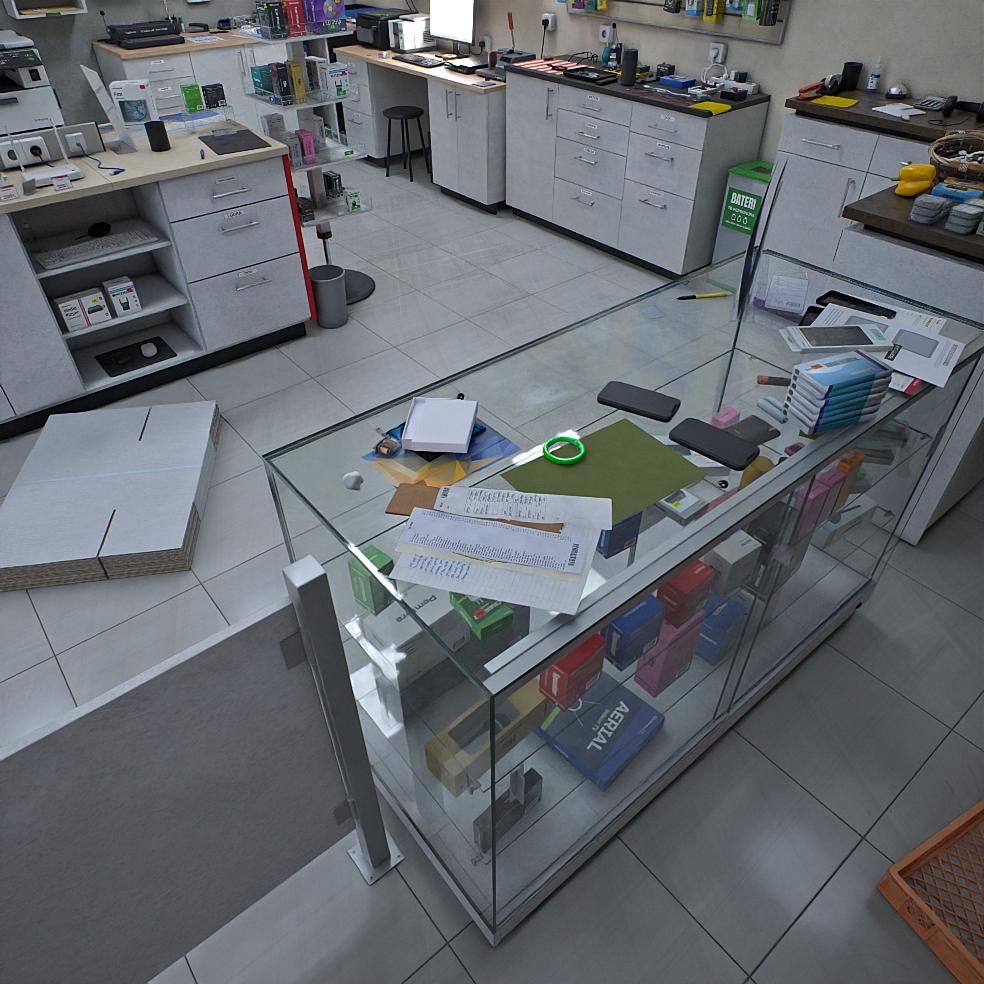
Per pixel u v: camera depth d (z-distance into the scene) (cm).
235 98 526.6
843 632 219.6
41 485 260.0
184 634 221.2
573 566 108.3
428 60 494.3
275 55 529.2
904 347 155.4
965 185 212.6
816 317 168.1
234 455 289.7
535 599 103.3
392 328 370.1
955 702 200.8
